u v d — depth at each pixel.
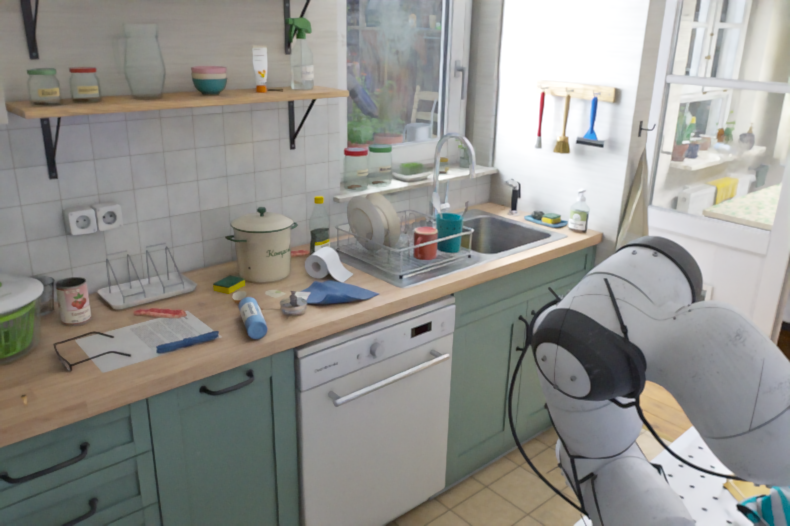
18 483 1.354
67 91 1.786
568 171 2.714
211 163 2.107
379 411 2.059
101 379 1.509
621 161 2.527
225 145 2.122
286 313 1.853
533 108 2.778
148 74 1.914
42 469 1.428
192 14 1.951
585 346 0.658
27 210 1.792
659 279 0.704
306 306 1.883
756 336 0.628
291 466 1.898
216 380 1.652
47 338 1.692
